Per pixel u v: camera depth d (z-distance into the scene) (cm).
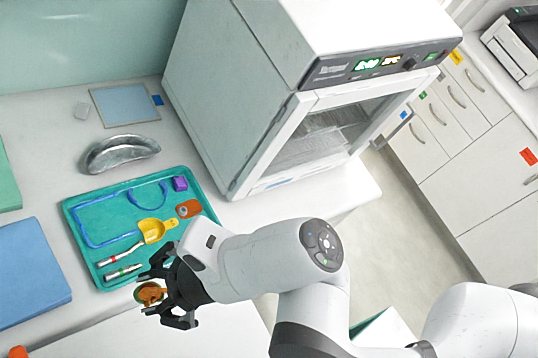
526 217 232.2
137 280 74.8
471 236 259.2
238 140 112.1
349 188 147.9
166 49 133.4
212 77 114.2
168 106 136.2
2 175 104.3
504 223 242.1
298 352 54.7
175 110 136.5
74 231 103.9
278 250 54.7
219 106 115.0
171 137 130.8
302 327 56.2
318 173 146.0
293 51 89.1
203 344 104.3
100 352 95.2
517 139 226.1
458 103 242.5
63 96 123.8
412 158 277.2
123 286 104.0
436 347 58.6
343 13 95.2
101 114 124.6
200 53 115.8
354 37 92.1
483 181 245.4
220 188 125.0
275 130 100.3
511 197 235.7
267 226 58.7
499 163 236.1
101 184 114.8
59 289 95.7
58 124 118.8
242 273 58.3
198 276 61.1
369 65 97.4
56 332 94.9
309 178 143.3
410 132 273.7
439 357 58.1
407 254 264.4
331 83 95.8
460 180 255.9
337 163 144.1
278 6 89.2
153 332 101.4
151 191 118.9
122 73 132.7
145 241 111.1
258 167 111.5
